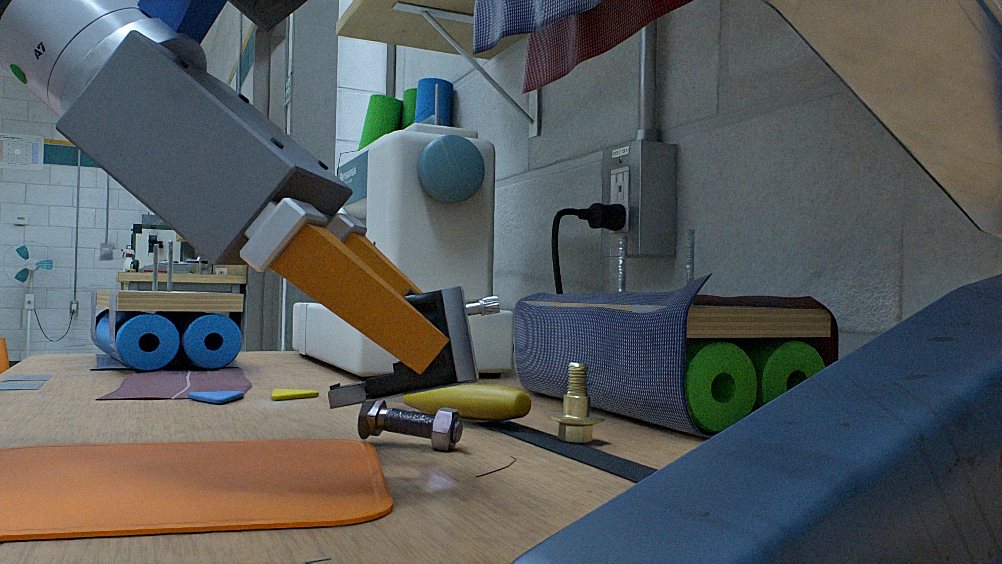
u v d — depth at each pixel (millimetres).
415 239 781
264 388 697
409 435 483
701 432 511
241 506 308
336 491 335
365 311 313
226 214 305
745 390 502
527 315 672
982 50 94
